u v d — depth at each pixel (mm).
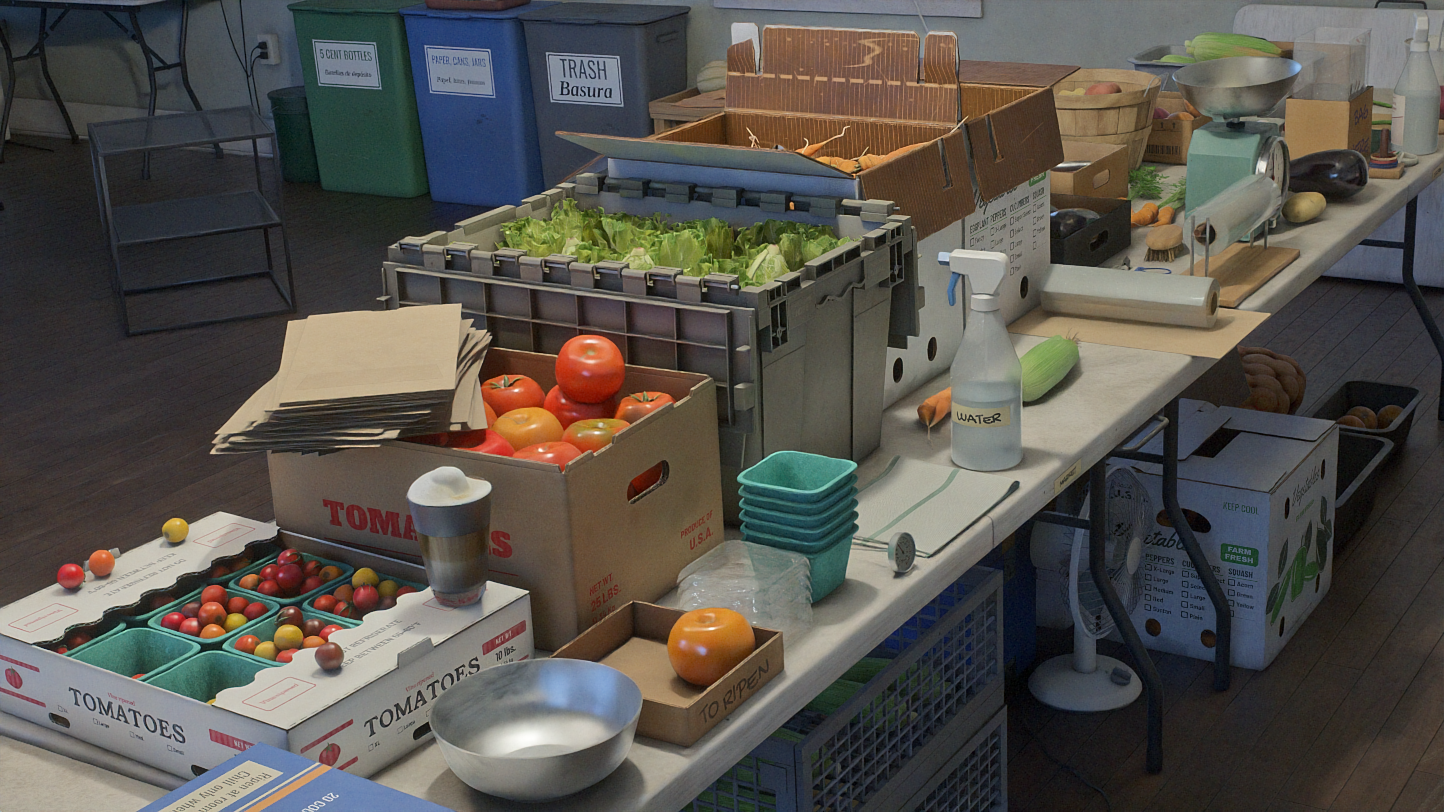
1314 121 3965
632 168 2834
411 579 2156
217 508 4623
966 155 2936
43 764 1961
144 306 6277
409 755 1941
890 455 2634
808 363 2442
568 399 2306
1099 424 2706
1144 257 3445
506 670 1951
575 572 2086
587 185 2824
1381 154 3920
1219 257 3398
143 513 4618
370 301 6197
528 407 2346
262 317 6092
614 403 2323
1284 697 3511
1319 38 5789
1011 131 3026
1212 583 3495
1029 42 6387
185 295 6374
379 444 2072
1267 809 3169
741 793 2746
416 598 2061
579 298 2398
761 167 2694
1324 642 3701
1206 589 3504
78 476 4870
